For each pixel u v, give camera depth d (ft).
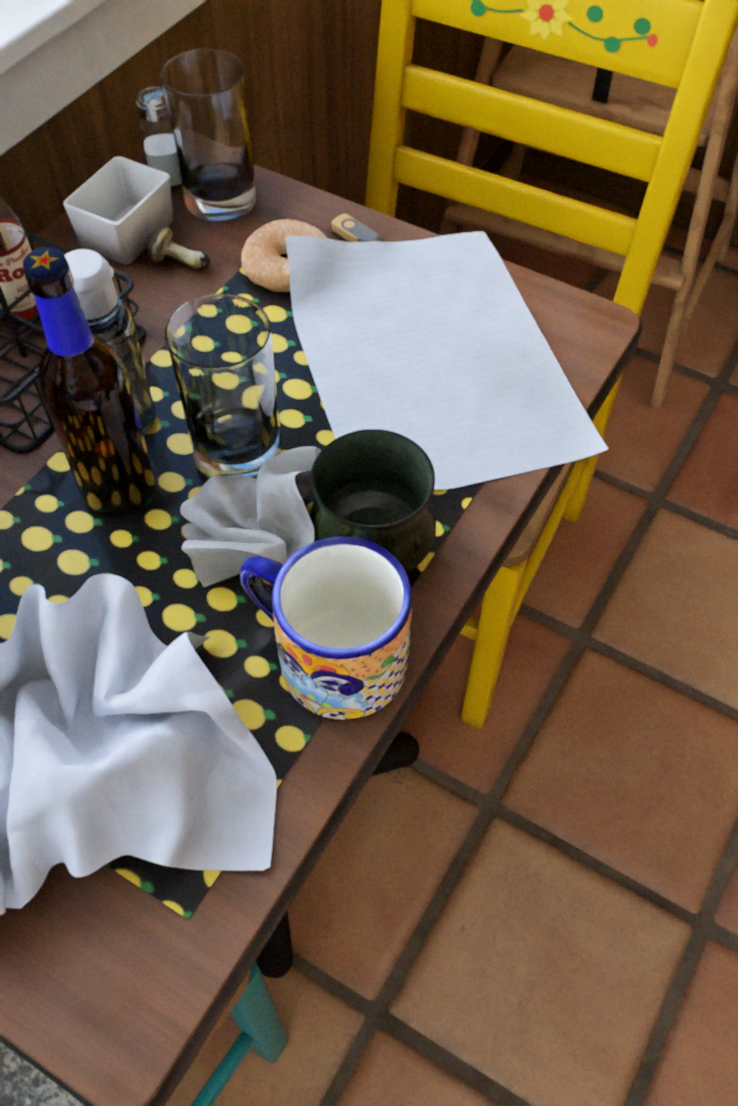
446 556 2.487
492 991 4.208
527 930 4.346
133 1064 1.852
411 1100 3.985
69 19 2.945
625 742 4.837
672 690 4.997
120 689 2.104
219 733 2.151
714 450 5.866
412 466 2.386
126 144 3.601
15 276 2.763
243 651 2.333
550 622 5.229
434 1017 4.152
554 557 5.442
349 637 2.328
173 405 2.763
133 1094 1.825
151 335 2.921
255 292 3.019
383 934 4.338
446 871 4.503
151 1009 1.905
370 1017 4.166
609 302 3.001
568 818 4.626
